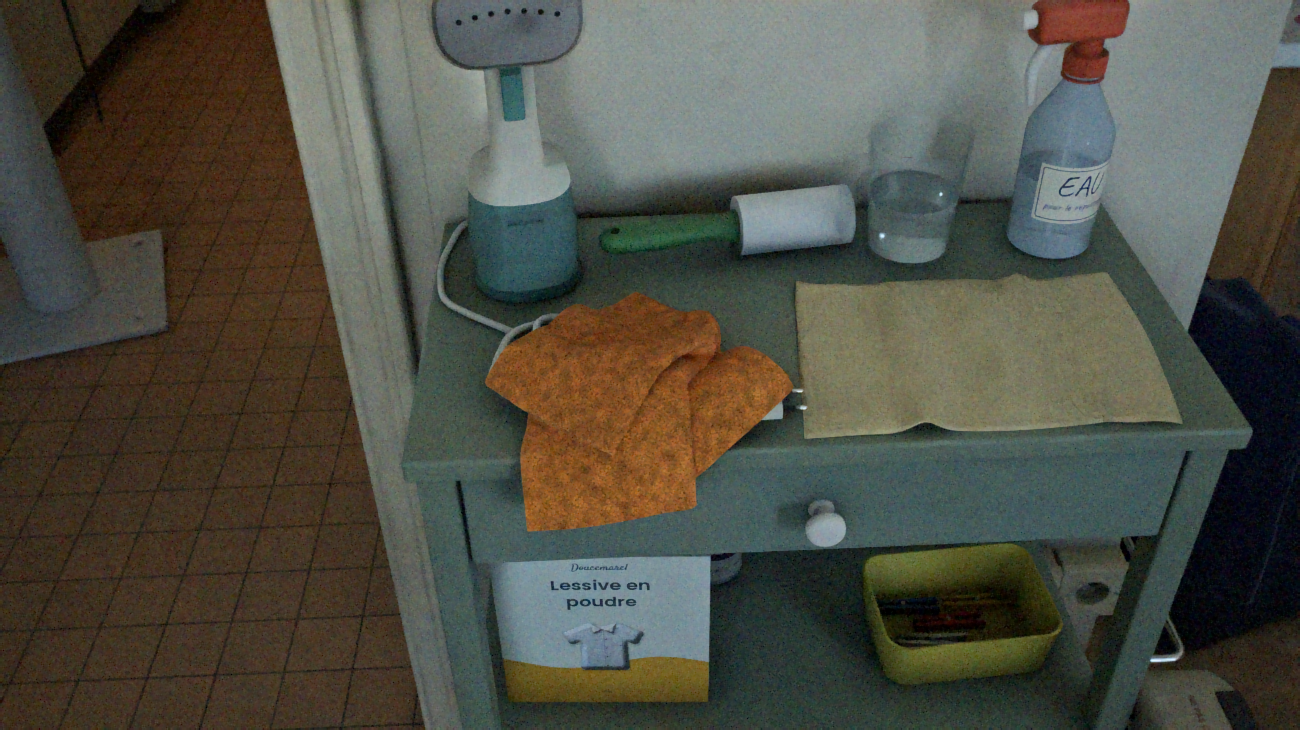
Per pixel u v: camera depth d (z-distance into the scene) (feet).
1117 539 4.694
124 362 7.751
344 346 3.927
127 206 9.344
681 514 2.966
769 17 3.346
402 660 5.809
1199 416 2.861
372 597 6.130
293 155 9.953
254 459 6.983
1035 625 3.859
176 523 6.582
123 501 6.728
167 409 7.363
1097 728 3.578
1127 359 3.029
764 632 3.949
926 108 3.533
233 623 6.015
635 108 3.500
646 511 2.776
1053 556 4.676
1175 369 3.004
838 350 3.093
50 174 7.699
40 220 7.738
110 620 6.047
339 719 5.549
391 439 4.177
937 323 3.174
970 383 2.973
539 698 3.738
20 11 9.289
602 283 3.365
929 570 3.977
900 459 2.835
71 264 8.020
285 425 7.218
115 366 7.719
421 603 4.702
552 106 3.486
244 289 8.390
